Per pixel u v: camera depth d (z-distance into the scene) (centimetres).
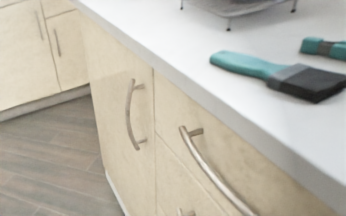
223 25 45.2
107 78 82.9
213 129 38.8
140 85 57.8
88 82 207.7
